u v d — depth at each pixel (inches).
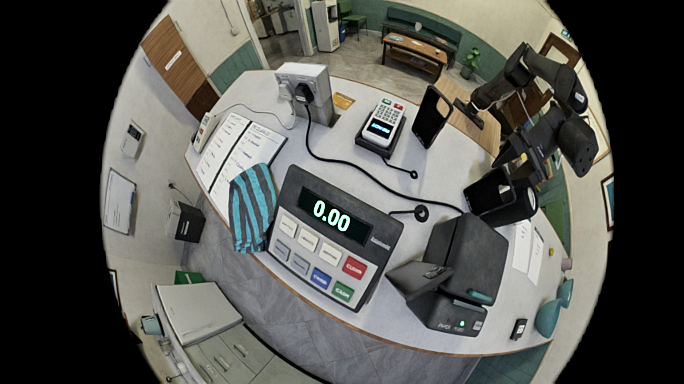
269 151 14.72
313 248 10.22
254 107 17.76
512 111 58.56
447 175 14.24
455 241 8.05
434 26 60.01
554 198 21.89
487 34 39.87
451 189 13.81
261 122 16.65
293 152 15.06
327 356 35.86
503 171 8.08
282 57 84.65
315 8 49.08
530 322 7.29
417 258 12.10
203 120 15.71
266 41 108.40
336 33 71.14
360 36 91.62
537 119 32.73
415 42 59.34
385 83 68.71
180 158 31.81
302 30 60.71
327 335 38.52
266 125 16.42
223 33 22.04
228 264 43.94
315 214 10.35
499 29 28.90
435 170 14.38
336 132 15.65
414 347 9.66
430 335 9.89
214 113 18.87
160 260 22.45
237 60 38.20
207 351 12.68
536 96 29.95
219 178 14.03
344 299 9.93
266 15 78.62
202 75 24.23
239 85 20.71
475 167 14.58
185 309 16.04
